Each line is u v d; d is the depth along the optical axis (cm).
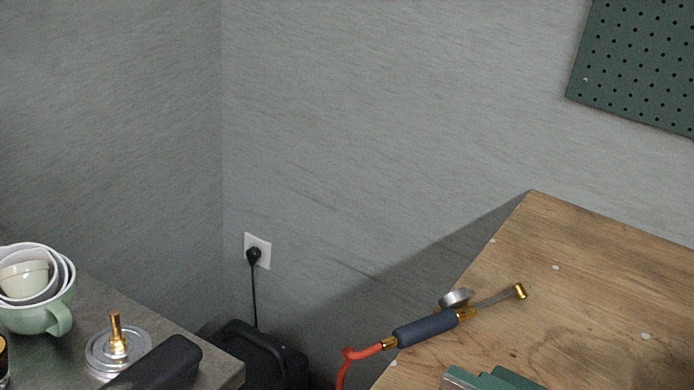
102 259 153.1
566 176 130.5
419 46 134.2
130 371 83.2
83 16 124.8
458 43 129.7
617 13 110.7
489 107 132.3
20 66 117.7
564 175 130.6
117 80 137.4
